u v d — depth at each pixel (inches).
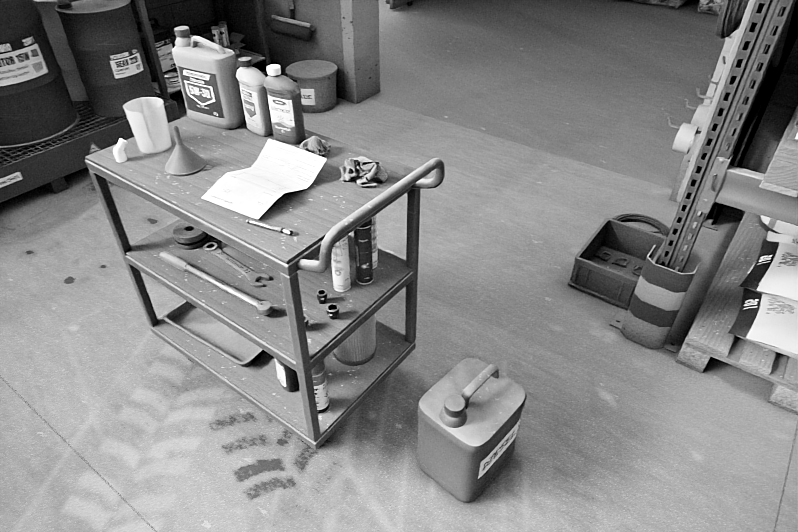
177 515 68.38
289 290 52.28
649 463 73.60
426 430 66.81
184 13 171.09
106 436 77.18
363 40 158.32
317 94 157.74
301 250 51.44
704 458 74.14
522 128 153.07
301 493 70.54
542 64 192.66
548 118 158.08
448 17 238.54
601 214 119.78
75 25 121.32
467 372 69.57
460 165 136.93
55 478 72.29
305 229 54.05
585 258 102.63
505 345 90.17
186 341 80.48
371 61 164.65
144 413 80.14
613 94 171.56
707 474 72.34
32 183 121.52
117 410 80.57
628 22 231.60
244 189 57.91
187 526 67.31
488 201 124.03
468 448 62.02
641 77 182.65
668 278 80.99
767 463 73.53
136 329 93.35
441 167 58.44
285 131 67.19
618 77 182.74
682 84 177.72
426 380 84.63
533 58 197.50
